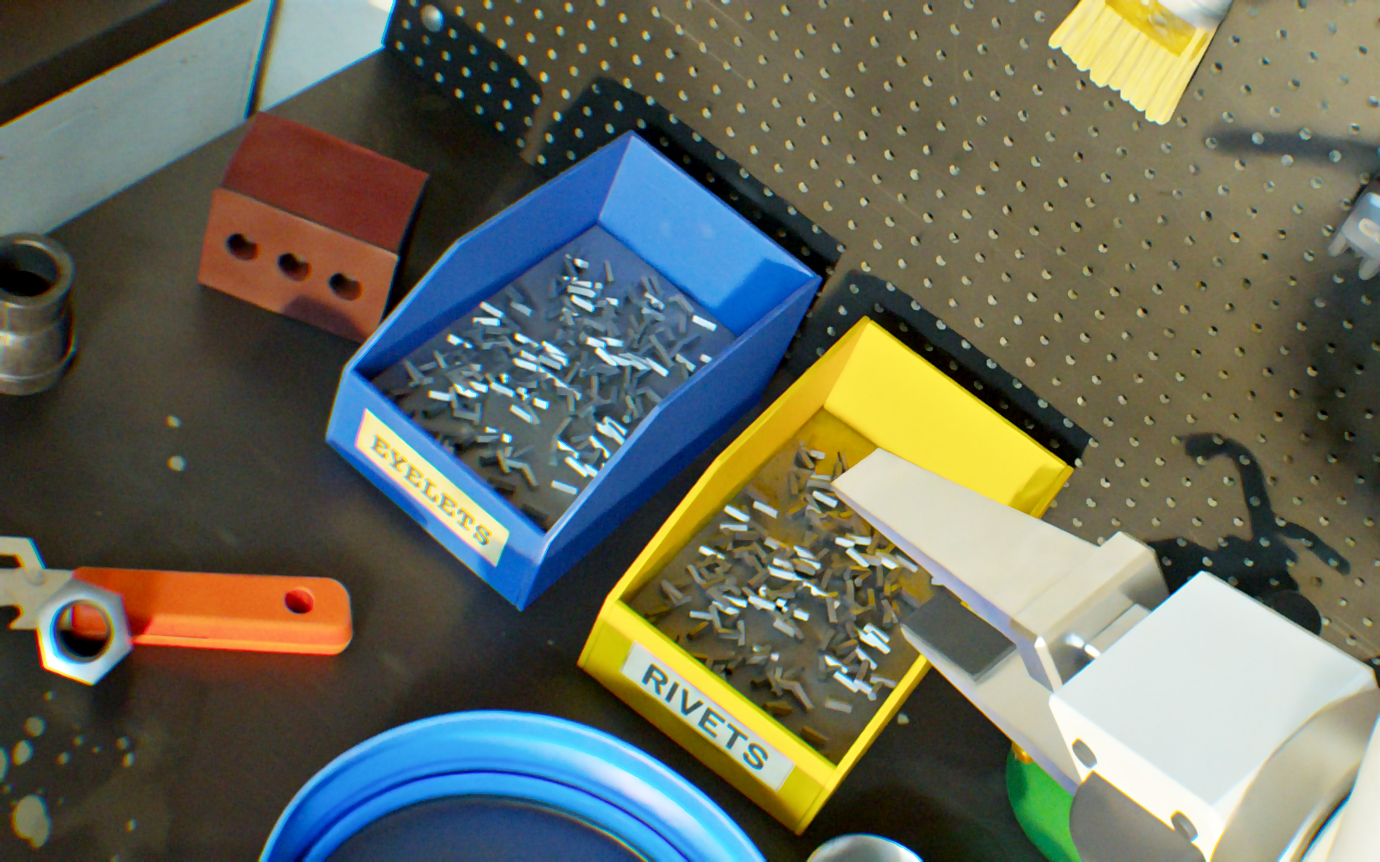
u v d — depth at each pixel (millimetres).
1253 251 711
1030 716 457
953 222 766
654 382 768
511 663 683
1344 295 702
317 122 817
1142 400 764
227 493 674
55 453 650
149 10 818
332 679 645
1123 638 388
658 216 796
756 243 779
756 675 694
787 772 672
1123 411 770
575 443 729
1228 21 673
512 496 700
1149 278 737
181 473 670
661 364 773
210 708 615
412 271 786
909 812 715
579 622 708
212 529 661
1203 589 391
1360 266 663
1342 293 702
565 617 707
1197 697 369
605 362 760
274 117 735
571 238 799
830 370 763
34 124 790
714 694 669
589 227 809
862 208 783
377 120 835
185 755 599
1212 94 689
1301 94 674
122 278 714
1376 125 666
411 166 825
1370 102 666
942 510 441
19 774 565
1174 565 794
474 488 679
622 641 677
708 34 778
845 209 787
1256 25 669
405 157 827
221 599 629
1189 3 648
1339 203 686
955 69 733
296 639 638
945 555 427
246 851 587
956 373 800
